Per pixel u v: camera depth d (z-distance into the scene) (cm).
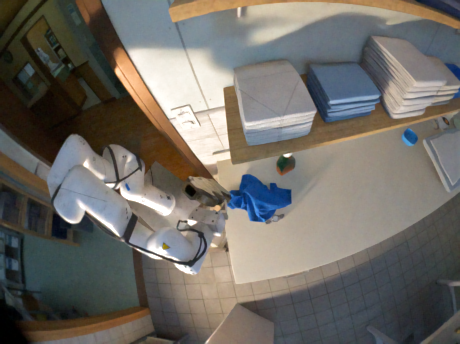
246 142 44.8
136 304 102.5
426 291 97.7
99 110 242.0
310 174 85.8
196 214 51.3
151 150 195.2
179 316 102.9
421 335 69.2
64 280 92.3
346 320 99.2
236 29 40.8
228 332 66.0
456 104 51.1
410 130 92.3
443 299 85.6
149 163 186.2
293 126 39.8
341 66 46.5
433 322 73.6
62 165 27.4
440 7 16.8
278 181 84.7
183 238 38.7
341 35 47.2
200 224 47.8
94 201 27.0
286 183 84.0
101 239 134.7
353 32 46.5
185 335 88.7
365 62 51.2
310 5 38.2
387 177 82.3
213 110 62.7
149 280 119.3
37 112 181.7
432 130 96.2
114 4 24.8
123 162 52.8
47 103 183.8
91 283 103.0
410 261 119.5
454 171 71.8
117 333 53.0
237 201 78.9
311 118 39.5
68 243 108.2
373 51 45.9
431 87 36.9
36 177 49.0
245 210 77.2
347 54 53.7
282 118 36.9
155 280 120.1
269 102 38.6
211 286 122.0
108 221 28.3
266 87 41.2
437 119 98.5
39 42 156.5
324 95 42.8
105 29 28.1
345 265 128.1
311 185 83.0
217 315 107.0
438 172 75.2
